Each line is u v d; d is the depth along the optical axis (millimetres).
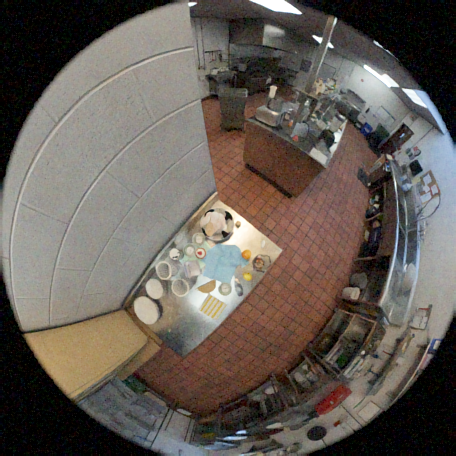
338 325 1326
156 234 664
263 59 2081
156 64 102
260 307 1577
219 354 1375
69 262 210
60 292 167
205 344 1415
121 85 93
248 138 1498
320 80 632
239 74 2266
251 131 1361
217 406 963
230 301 822
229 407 854
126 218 409
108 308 544
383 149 2666
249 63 2182
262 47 1519
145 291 811
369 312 919
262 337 1459
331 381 510
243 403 861
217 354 1373
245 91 1652
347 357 739
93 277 353
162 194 515
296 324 1501
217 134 2311
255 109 2661
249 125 1292
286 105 1415
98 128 132
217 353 1379
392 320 572
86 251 281
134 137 240
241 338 1456
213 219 807
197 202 831
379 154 2764
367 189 2137
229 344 1427
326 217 1910
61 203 135
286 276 1683
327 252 1768
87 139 125
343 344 924
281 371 1263
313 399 434
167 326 752
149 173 382
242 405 822
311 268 1709
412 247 756
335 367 804
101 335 353
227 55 1546
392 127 1579
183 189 619
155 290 756
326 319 1497
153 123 255
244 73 2168
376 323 647
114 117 148
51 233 121
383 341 517
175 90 211
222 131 2322
